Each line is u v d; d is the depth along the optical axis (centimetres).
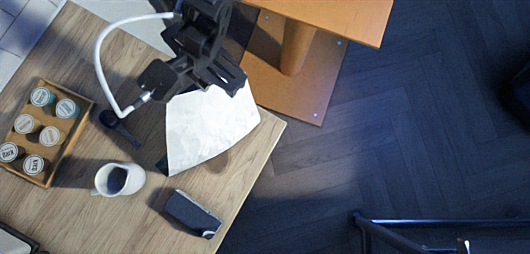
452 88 164.8
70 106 65.4
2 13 61.2
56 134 64.4
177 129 55.8
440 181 156.8
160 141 67.9
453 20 171.2
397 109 162.7
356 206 154.5
